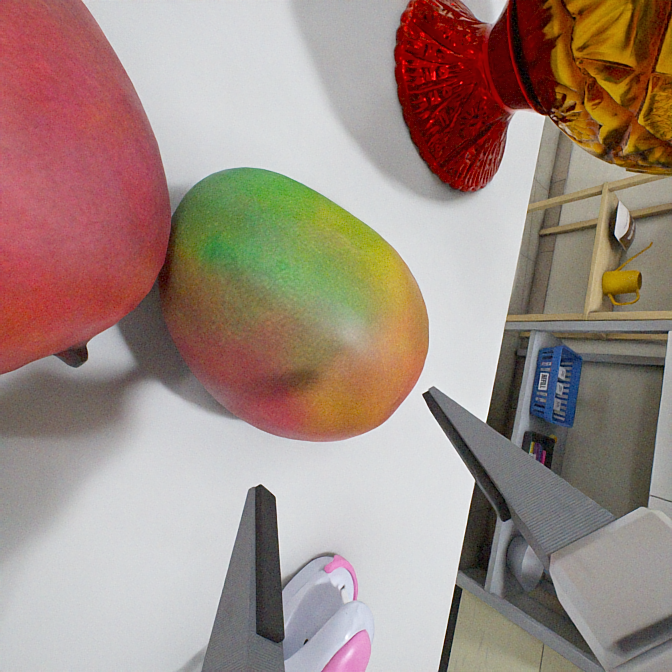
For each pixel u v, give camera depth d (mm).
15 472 127
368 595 237
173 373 158
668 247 1539
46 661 134
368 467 233
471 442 70
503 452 65
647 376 1463
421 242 257
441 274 273
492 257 317
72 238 74
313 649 163
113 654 147
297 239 108
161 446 156
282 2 183
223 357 110
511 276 339
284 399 116
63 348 93
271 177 120
